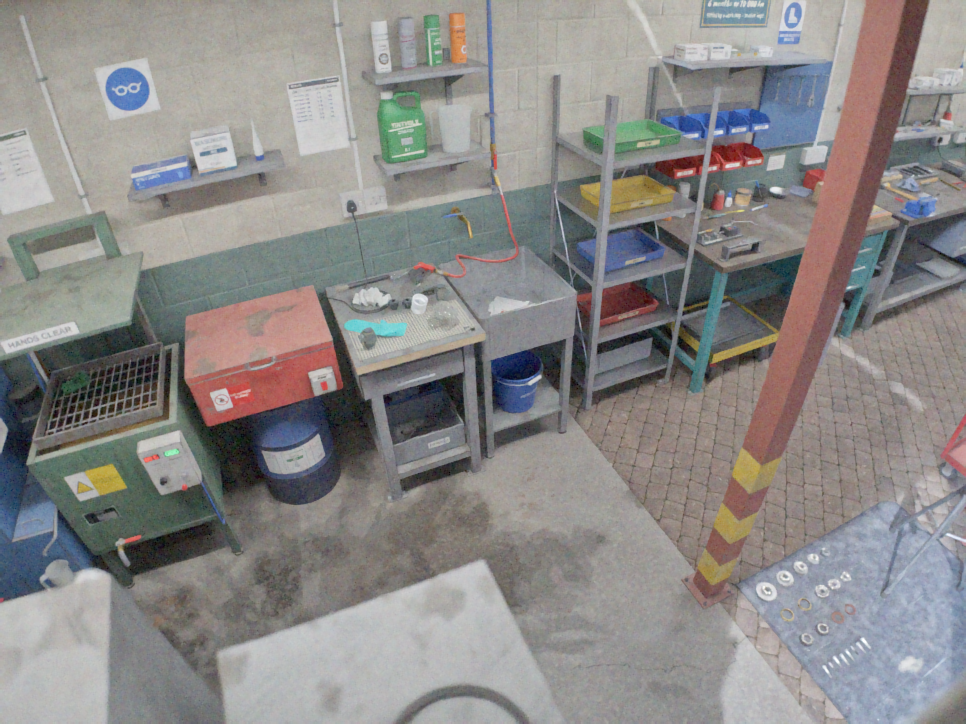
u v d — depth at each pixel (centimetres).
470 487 294.8
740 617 231.8
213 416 231.0
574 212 317.1
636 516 276.8
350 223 269.3
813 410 330.5
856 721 191.8
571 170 301.1
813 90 325.7
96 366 233.4
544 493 290.3
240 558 262.2
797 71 318.2
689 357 346.0
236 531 274.6
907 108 378.1
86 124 199.7
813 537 261.0
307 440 267.2
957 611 222.0
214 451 265.3
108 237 215.4
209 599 244.5
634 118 297.9
